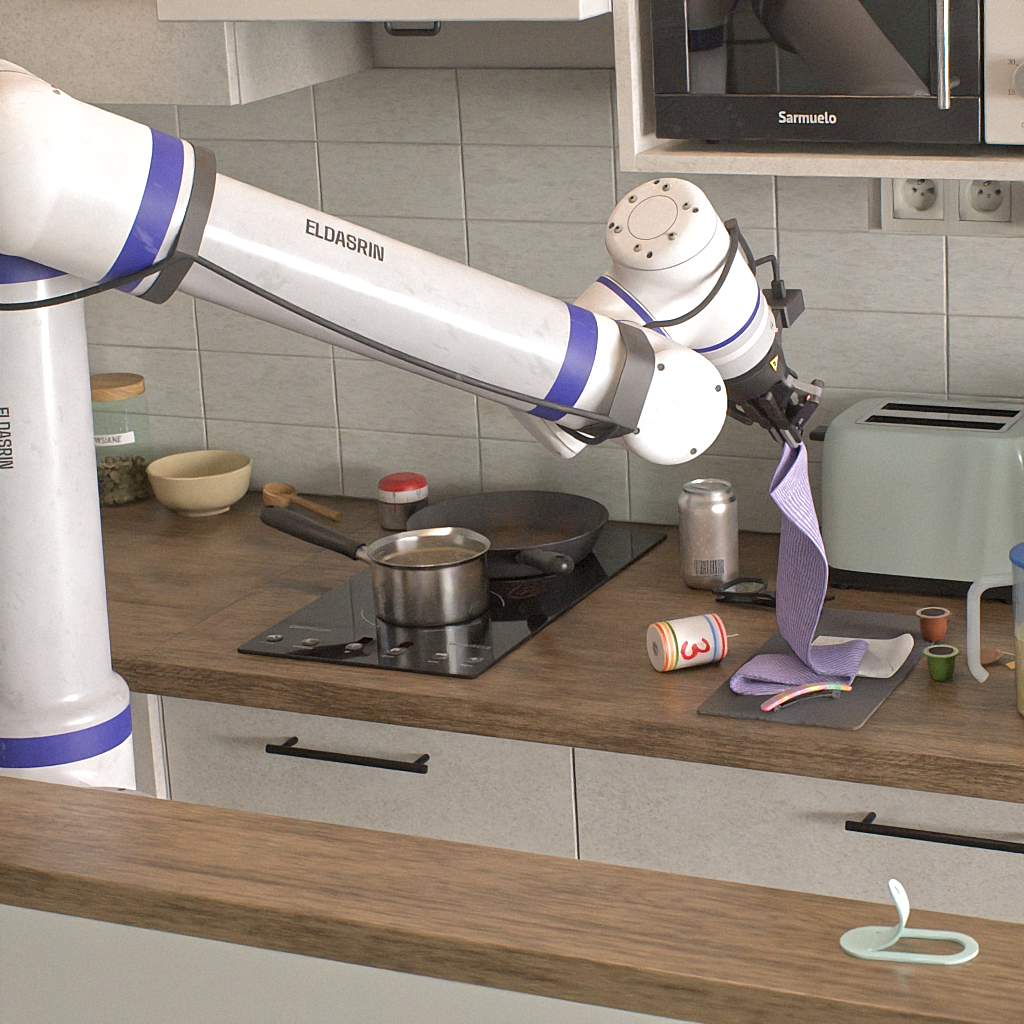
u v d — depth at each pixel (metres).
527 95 3.209
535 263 3.265
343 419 3.448
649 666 2.805
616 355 2.242
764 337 2.491
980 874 2.583
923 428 2.937
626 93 2.722
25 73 2.142
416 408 3.395
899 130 2.619
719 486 3.030
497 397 2.237
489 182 3.263
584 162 3.199
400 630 2.946
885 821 2.613
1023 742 2.544
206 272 2.109
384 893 1.688
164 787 2.993
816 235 3.095
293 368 3.460
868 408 3.034
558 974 1.594
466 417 3.366
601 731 2.681
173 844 1.782
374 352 2.189
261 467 3.524
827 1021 1.521
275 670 2.859
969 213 2.781
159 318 3.532
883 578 2.982
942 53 2.534
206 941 1.710
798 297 2.612
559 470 3.328
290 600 3.087
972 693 2.676
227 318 3.484
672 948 1.590
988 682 2.703
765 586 2.960
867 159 2.629
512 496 3.292
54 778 2.282
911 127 2.612
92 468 2.277
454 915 1.651
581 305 2.415
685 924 1.621
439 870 1.717
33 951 1.778
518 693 2.749
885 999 1.512
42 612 2.258
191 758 2.972
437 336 2.180
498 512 3.287
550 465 3.332
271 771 2.927
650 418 2.250
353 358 3.418
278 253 2.119
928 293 3.054
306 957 1.678
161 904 1.715
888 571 2.971
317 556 3.246
